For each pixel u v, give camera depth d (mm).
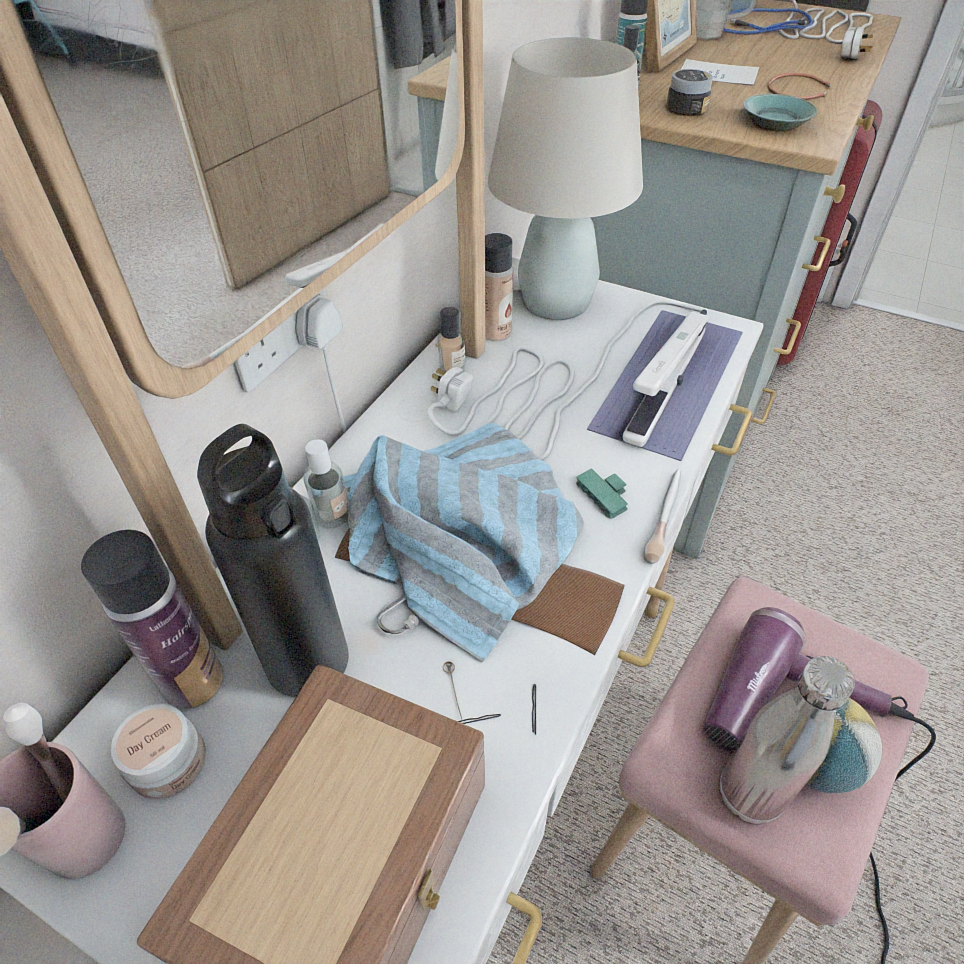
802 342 2326
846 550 1759
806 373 2219
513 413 962
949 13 1828
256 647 637
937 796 1362
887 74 1986
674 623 1625
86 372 472
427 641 731
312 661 647
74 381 485
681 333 986
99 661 714
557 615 749
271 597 567
